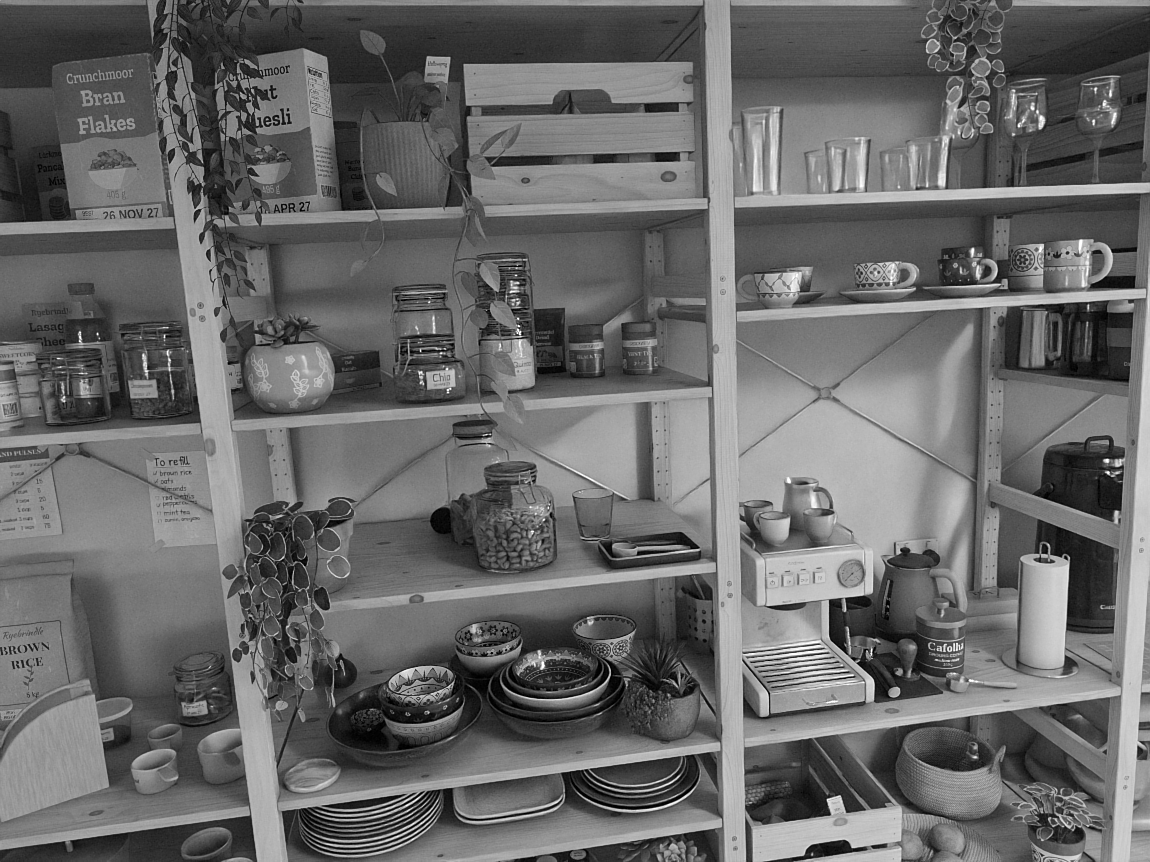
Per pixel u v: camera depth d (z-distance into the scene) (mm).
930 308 1533
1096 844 1937
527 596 2035
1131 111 1672
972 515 2196
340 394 1661
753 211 1546
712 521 1553
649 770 1723
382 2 1305
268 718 1472
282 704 1412
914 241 2050
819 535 1684
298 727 1739
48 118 1709
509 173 1399
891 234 2038
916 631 1850
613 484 2025
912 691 1751
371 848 1547
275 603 1355
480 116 1377
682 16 1435
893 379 2099
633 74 1405
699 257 1971
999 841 1964
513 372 1354
